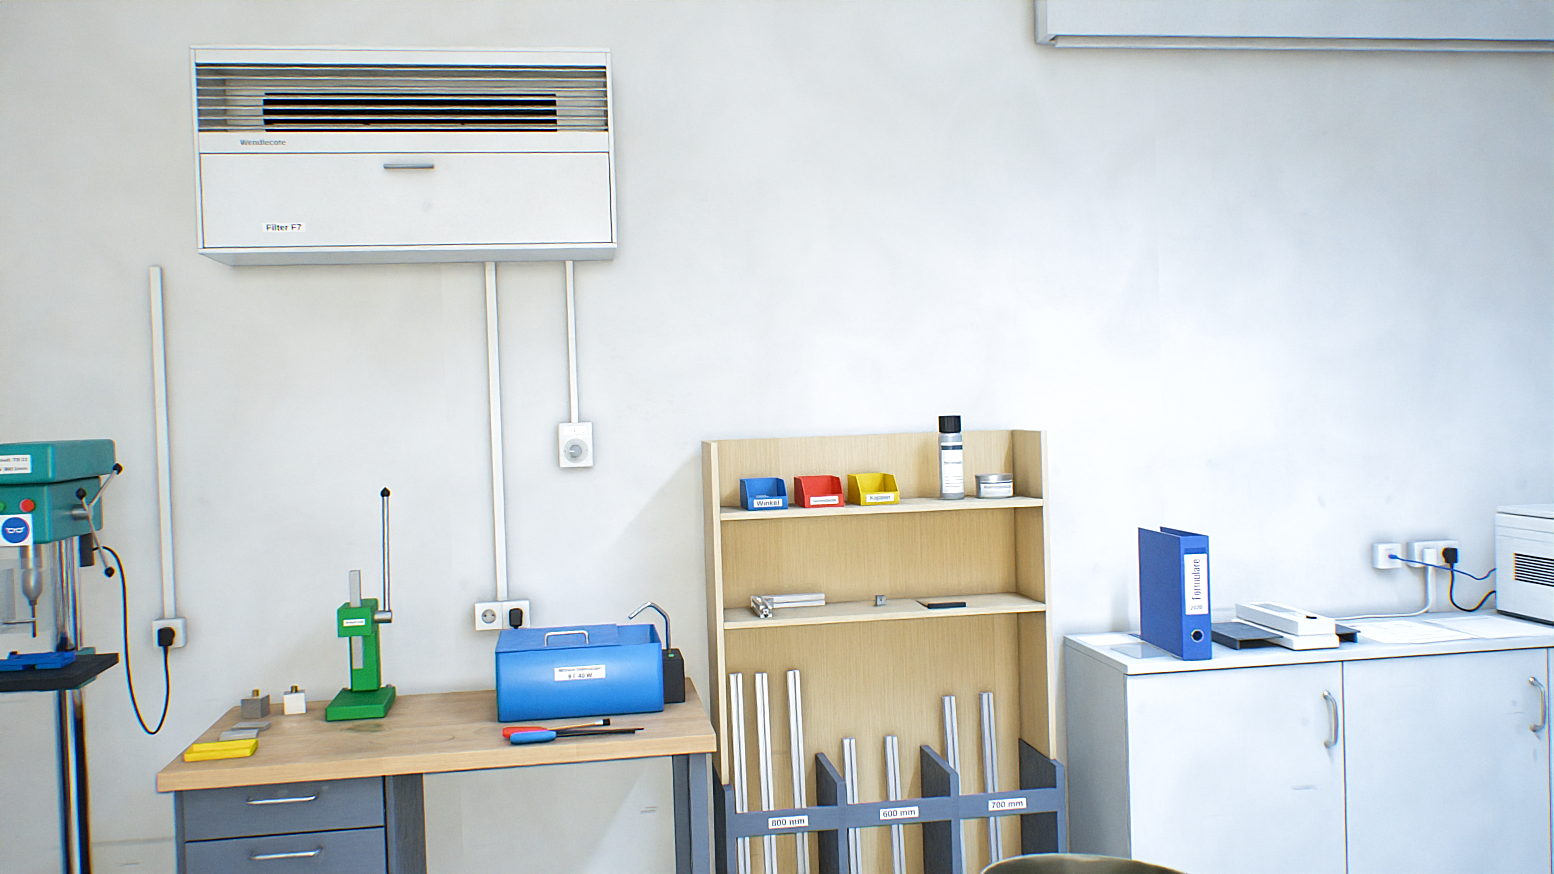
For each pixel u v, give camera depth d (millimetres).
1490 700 3580
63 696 3274
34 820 3452
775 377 3731
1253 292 3947
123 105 3455
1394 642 3587
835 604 3669
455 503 3602
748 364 3718
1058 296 3854
